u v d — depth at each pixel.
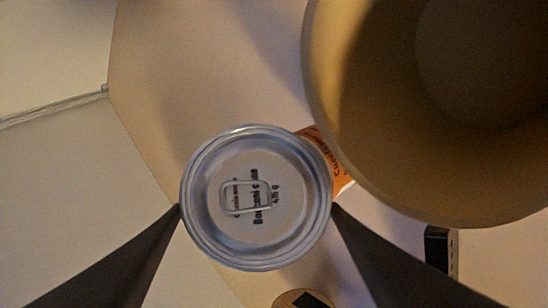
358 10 0.152
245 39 0.449
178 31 0.553
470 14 0.172
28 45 0.604
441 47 0.192
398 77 0.191
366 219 0.404
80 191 0.706
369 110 0.169
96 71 0.817
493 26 0.165
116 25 0.730
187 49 0.550
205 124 0.580
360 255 0.118
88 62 0.774
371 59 0.175
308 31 0.140
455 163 0.158
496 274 0.300
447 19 0.183
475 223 0.113
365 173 0.147
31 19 0.564
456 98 0.195
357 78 0.168
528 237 0.268
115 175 0.772
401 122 0.178
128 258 0.105
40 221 0.619
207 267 0.737
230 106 0.516
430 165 0.158
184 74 0.579
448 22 0.183
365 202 0.397
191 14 0.514
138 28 0.653
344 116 0.158
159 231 0.130
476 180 0.139
